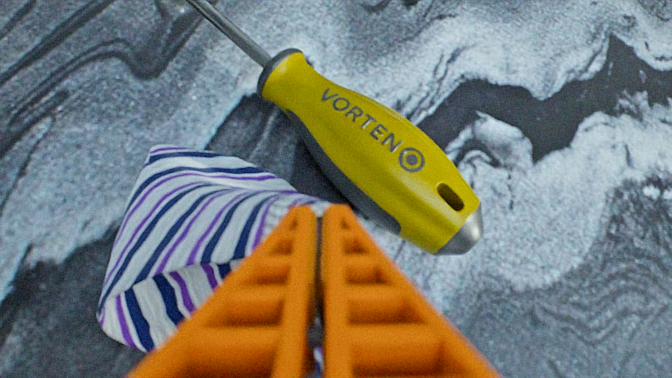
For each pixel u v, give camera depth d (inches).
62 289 7.02
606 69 9.97
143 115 8.20
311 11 9.50
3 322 6.76
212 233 5.46
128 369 6.75
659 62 10.24
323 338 3.03
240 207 5.38
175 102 8.37
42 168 7.63
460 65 9.50
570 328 7.83
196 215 5.88
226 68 8.76
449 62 9.49
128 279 5.98
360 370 2.43
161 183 6.86
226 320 2.74
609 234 8.56
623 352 7.80
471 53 9.65
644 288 8.27
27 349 6.67
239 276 2.91
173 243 5.82
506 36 9.94
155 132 8.12
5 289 6.92
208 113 8.38
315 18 9.45
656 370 7.76
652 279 8.35
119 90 8.31
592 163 9.07
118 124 8.08
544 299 7.95
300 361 2.30
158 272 5.74
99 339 6.84
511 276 8.02
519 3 10.33
